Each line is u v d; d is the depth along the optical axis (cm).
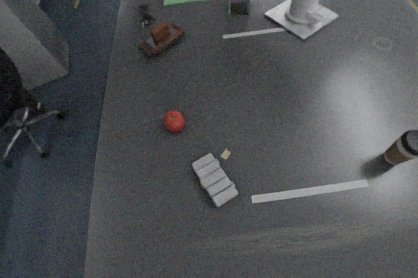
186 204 58.9
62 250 140.3
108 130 72.4
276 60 75.4
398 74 66.8
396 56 69.8
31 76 197.5
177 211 58.4
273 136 63.8
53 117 190.4
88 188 157.0
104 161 67.7
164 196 60.6
